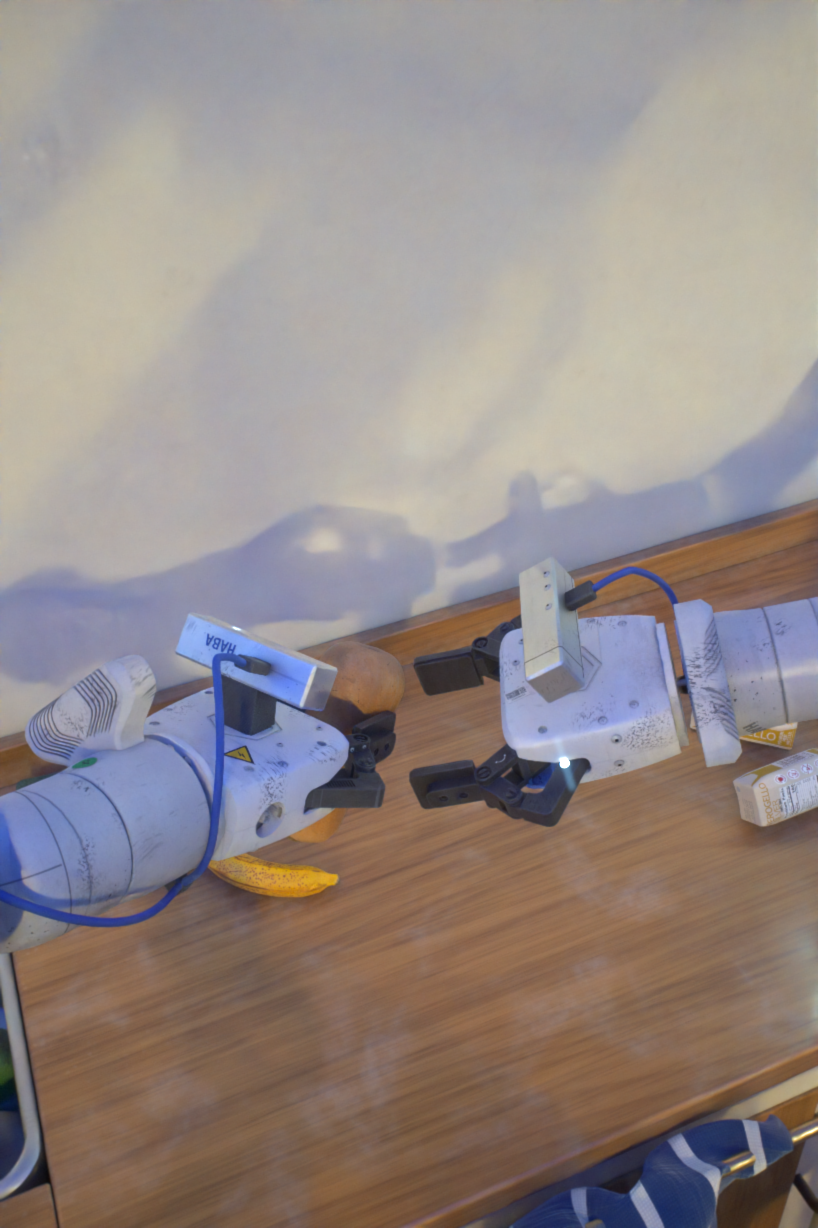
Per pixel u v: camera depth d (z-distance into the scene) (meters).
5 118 0.872
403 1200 0.859
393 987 0.997
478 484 1.237
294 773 0.635
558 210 1.092
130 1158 0.892
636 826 1.122
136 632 1.177
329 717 0.743
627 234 1.135
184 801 0.587
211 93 0.918
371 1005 0.984
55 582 1.109
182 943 1.040
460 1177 0.870
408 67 0.965
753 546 1.425
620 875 1.078
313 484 1.158
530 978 0.998
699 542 1.388
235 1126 0.908
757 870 1.076
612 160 1.084
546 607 0.682
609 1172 0.943
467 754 1.205
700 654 0.644
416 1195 0.861
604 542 1.356
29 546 1.078
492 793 0.690
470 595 1.322
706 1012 0.966
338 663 0.742
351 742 0.701
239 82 0.921
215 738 0.643
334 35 0.928
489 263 1.095
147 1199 0.867
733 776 1.166
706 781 1.162
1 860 0.518
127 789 0.569
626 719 0.679
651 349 1.225
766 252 1.211
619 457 1.292
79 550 1.100
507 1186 0.866
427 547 1.259
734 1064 0.930
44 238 0.931
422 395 1.149
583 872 1.082
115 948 1.039
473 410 1.182
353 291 1.058
